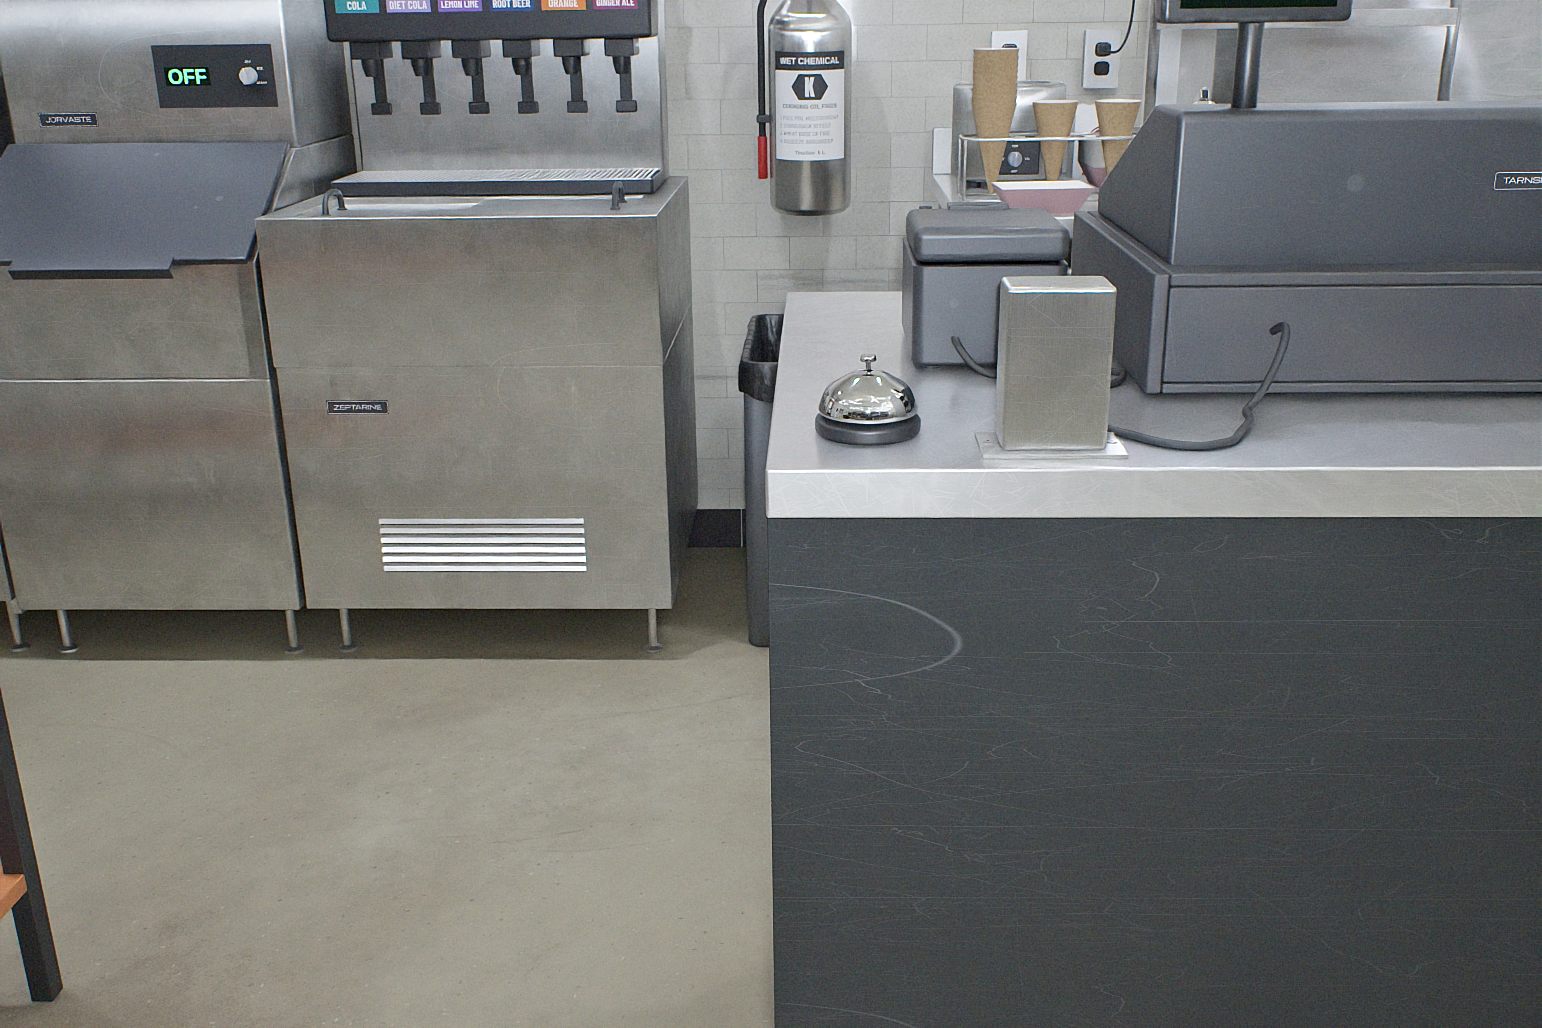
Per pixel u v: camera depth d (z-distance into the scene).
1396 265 1.234
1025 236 1.310
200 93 2.837
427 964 1.985
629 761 2.517
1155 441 1.110
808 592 1.130
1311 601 1.118
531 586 2.847
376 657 2.941
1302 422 1.172
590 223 2.598
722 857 2.227
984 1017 1.257
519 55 2.899
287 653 2.961
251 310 2.672
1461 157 1.211
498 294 2.646
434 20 2.864
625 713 2.691
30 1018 1.888
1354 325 1.221
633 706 2.718
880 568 1.121
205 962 1.996
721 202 3.248
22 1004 1.915
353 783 2.458
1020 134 2.759
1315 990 1.236
